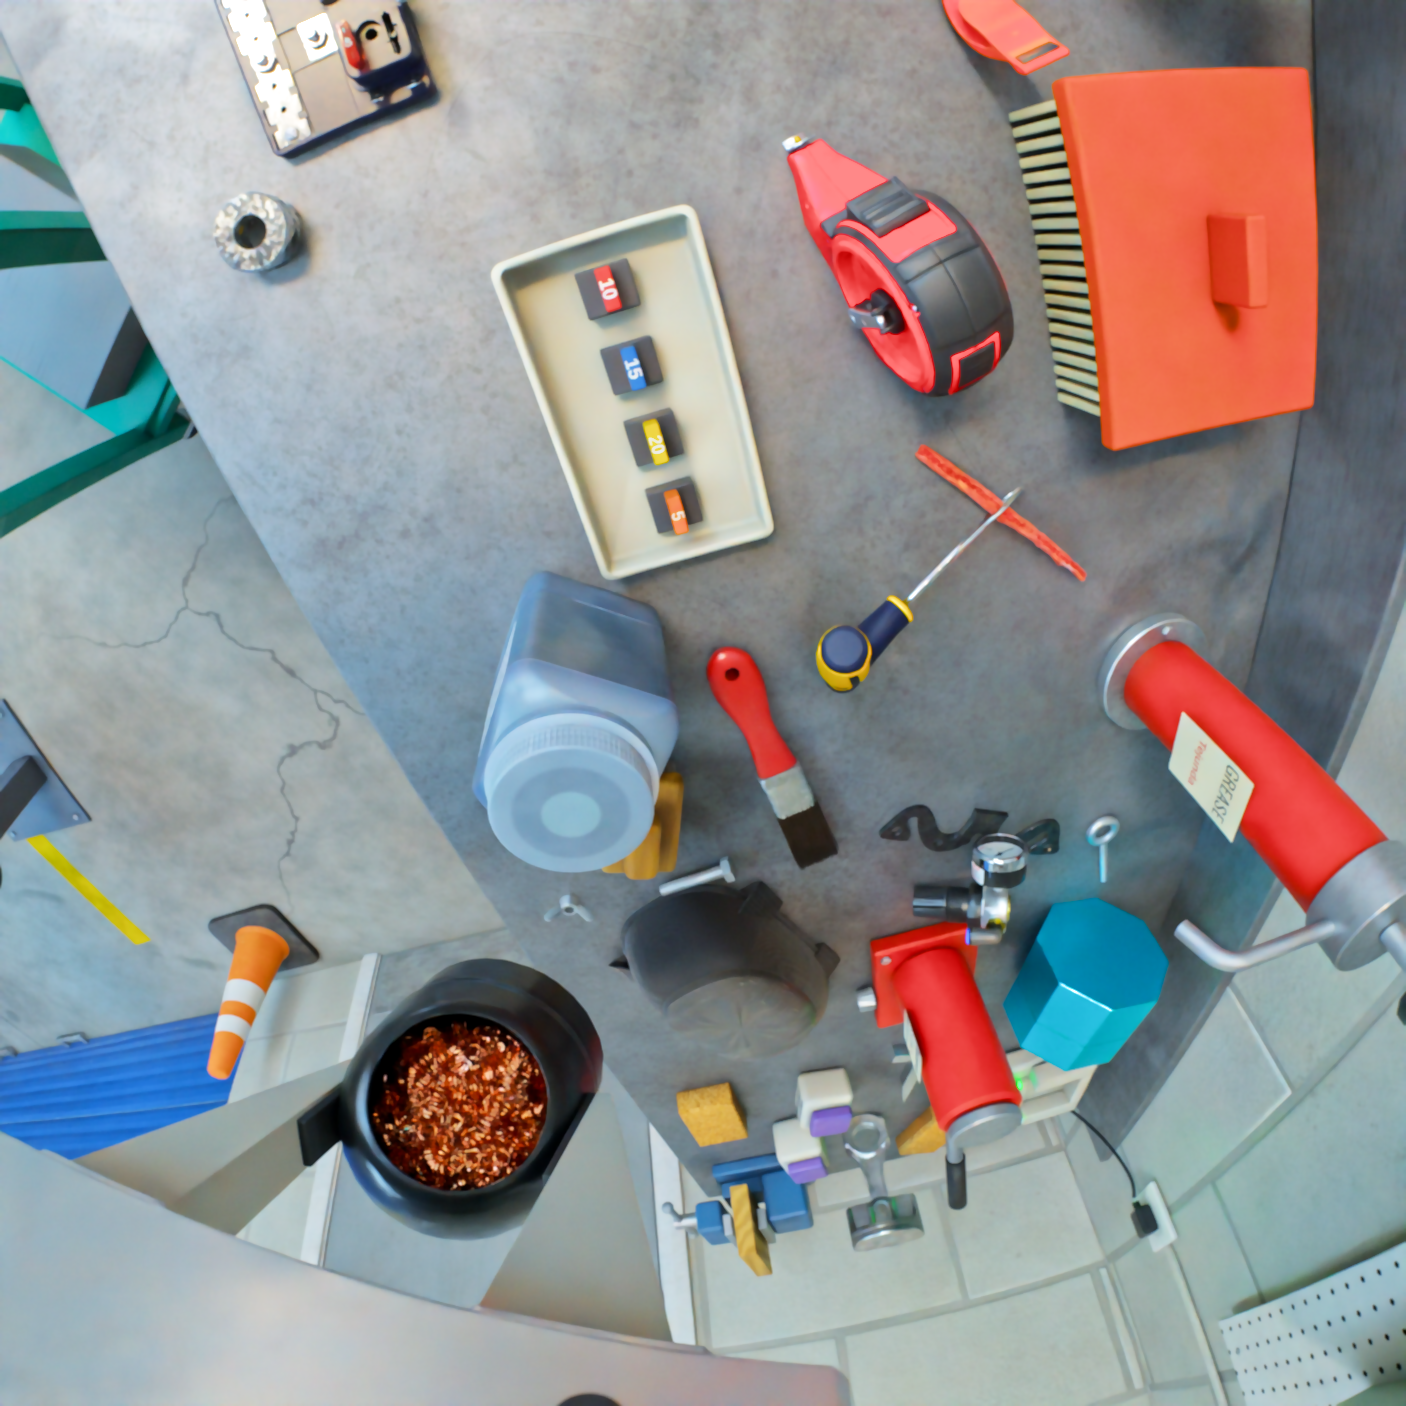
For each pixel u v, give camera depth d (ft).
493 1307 0.254
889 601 1.142
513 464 1.026
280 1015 6.296
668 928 1.700
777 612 1.246
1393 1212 1.074
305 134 0.616
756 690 1.311
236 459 0.957
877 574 1.197
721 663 1.268
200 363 0.838
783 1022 1.813
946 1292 3.257
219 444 0.934
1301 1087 1.469
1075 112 0.519
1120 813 1.670
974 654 1.322
